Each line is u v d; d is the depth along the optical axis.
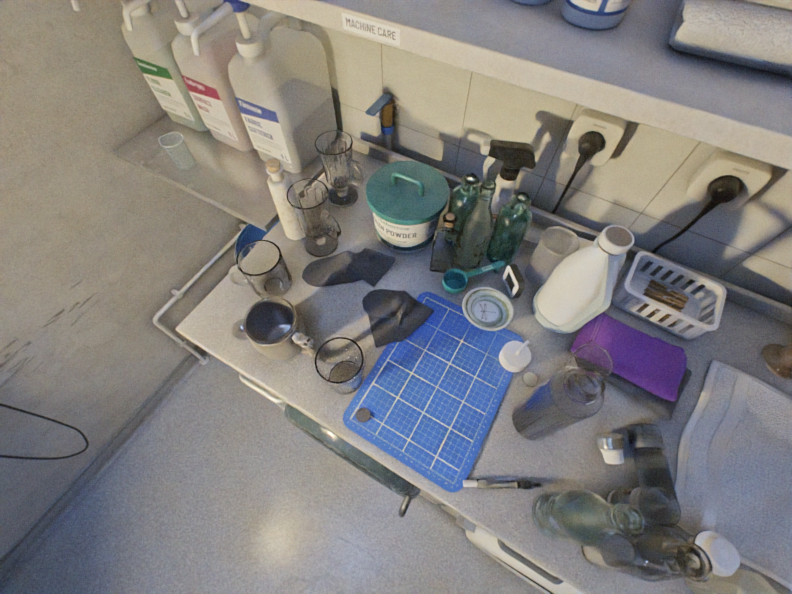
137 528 1.320
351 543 1.296
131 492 1.377
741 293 0.699
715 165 0.571
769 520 0.537
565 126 0.678
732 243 0.684
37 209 0.875
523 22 0.386
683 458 0.577
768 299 0.691
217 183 0.888
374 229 0.816
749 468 0.572
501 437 0.599
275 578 1.247
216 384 1.580
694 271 0.722
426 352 0.669
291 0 0.428
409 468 0.576
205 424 1.498
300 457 1.435
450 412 0.616
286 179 0.677
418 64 0.732
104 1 0.814
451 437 0.596
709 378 0.641
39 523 1.274
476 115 0.752
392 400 0.626
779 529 0.531
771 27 0.309
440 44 0.380
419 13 0.397
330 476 1.402
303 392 0.636
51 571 1.258
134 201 1.070
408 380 0.643
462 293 0.734
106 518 1.335
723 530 0.530
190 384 1.580
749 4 0.314
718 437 0.594
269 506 1.353
